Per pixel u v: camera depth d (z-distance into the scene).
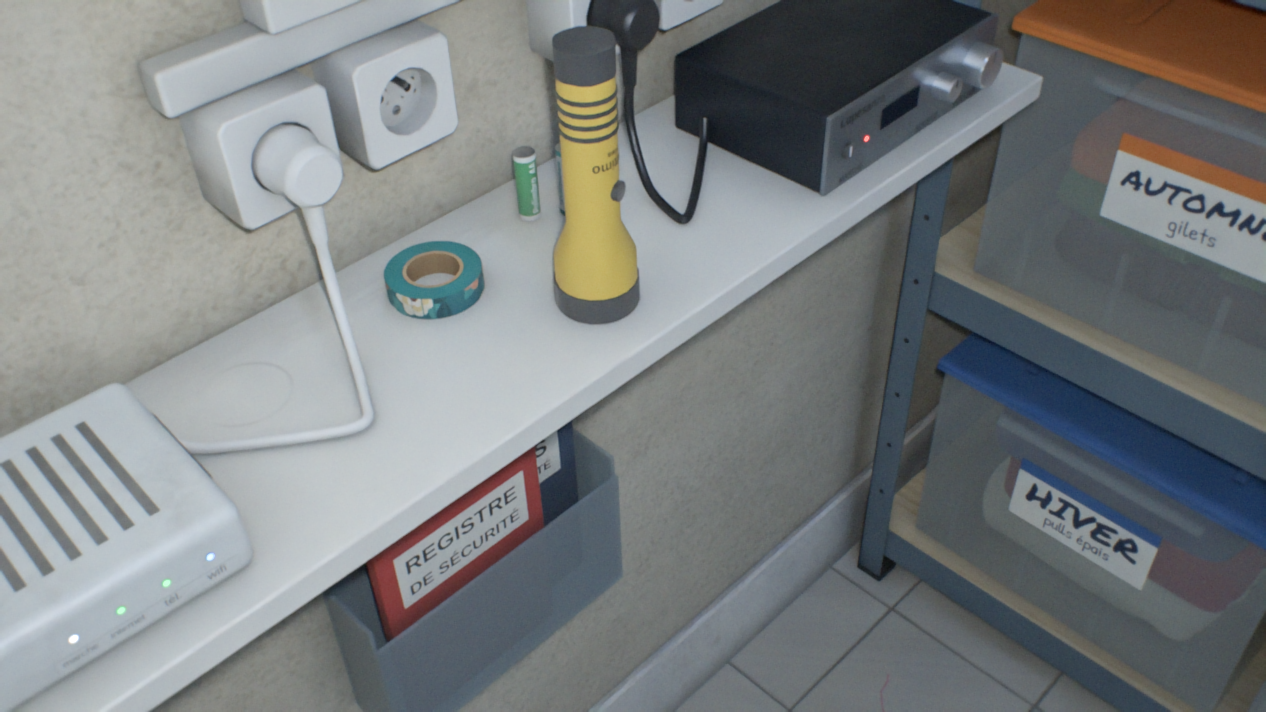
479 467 0.612
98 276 0.619
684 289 0.710
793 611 1.506
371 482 0.596
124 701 0.506
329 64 0.636
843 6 0.864
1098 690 1.340
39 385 0.623
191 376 0.660
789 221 0.761
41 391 0.626
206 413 0.637
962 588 1.425
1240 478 1.150
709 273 0.721
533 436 0.634
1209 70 0.946
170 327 0.665
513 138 0.793
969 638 1.469
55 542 0.516
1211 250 1.014
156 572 0.514
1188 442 1.191
